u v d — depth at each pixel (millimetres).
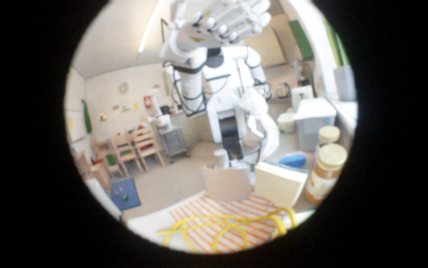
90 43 704
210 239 83
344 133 130
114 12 555
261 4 76
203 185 1316
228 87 640
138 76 2653
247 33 123
